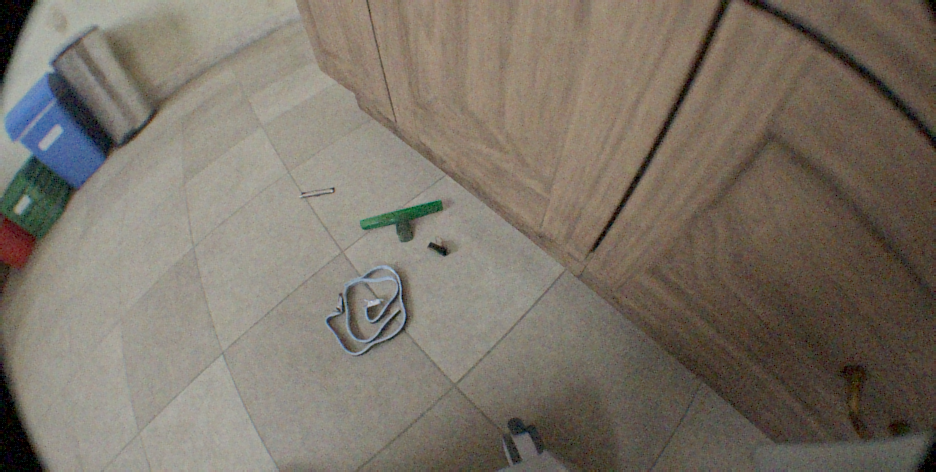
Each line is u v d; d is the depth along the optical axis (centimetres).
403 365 39.1
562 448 32.5
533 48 18.7
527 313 43.5
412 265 48.1
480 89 25.7
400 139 65.8
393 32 28.9
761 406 19.9
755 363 19.1
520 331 42.0
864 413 9.6
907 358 6.2
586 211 25.6
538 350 40.4
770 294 14.8
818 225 10.4
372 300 44.6
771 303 15.0
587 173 22.7
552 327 42.2
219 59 116.6
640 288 26.1
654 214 19.8
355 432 33.4
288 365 38.0
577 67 17.7
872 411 8.8
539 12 16.3
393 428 34.1
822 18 5.5
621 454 31.3
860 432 7.6
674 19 10.8
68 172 58.6
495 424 34.7
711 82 11.4
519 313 43.6
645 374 37.4
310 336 40.9
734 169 13.2
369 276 46.9
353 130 68.6
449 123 34.1
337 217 53.6
